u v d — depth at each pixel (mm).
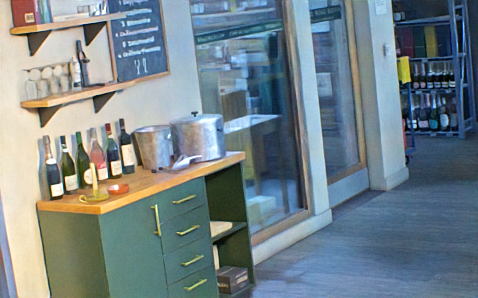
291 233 6544
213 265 5102
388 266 5808
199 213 4997
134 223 4575
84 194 4646
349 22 7568
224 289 5307
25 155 4572
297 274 5878
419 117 9828
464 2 9630
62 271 4600
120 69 5111
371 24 7545
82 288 4539
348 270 5830
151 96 5341
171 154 5491
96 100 4949
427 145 9463
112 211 4447
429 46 9599
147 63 5294
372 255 6073
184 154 5010
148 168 5091
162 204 4748
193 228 4893
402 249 6118
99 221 4375
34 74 4615
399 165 7981
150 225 4673
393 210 7122
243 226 5341
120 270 4494
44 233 4620
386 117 7772
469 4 9636
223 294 5305
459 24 9749
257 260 6202
